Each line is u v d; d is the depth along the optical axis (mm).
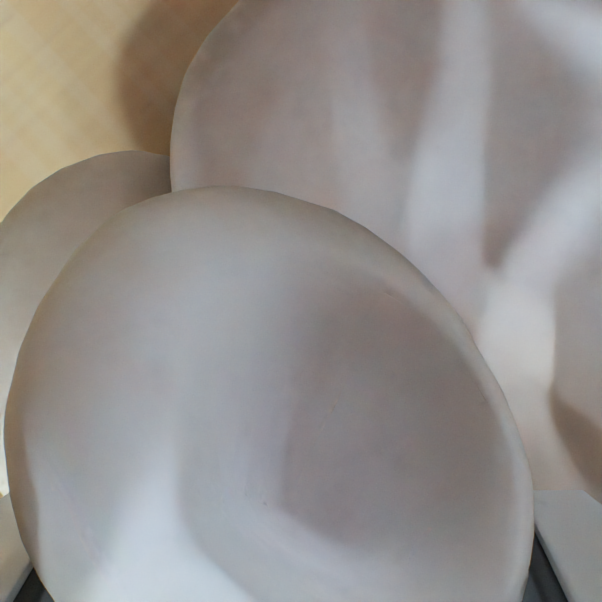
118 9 173
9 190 169
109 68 172
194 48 175
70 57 171
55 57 171
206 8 176
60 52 171
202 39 175
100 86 172
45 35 171
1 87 169
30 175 169
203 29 176
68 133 171
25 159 169
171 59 174
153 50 174
